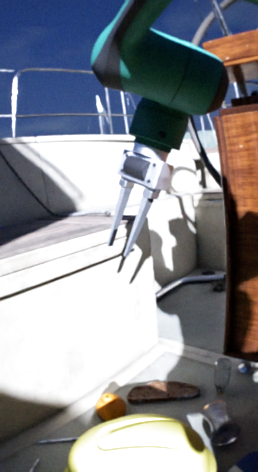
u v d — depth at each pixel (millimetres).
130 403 602
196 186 1822
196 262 1535
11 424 495
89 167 1286
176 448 306
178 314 1044
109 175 1358
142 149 419
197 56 279
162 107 381
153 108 386
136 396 608
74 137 1230
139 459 289
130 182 469
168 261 1330
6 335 503
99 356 685
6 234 755
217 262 1454
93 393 657
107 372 708
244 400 525
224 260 1421
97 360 680
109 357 711
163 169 418
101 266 680
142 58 276
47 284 573
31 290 545
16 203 1047
